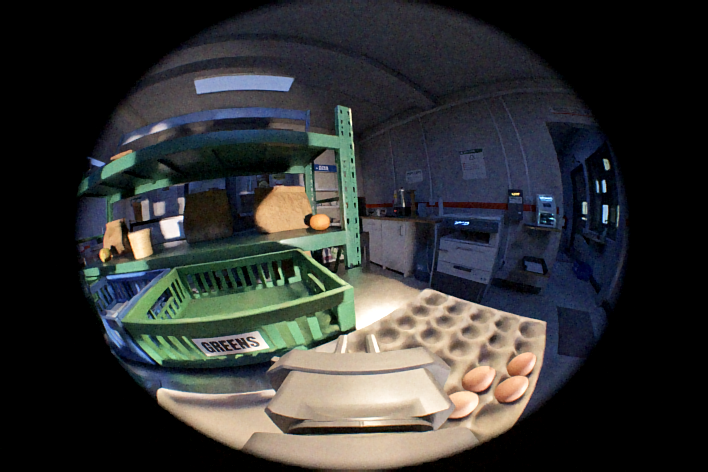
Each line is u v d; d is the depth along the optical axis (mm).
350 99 1564
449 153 1551
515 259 1094
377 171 2709
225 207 525
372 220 2233
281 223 623
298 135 411
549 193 670
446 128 1443
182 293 234
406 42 385
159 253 261
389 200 2616
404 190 2020
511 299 941
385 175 2570
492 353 108
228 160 512
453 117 1291
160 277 175
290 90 1183
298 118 762
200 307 241
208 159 427
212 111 441
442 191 1789
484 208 1369
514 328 129
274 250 432
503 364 73
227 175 610
